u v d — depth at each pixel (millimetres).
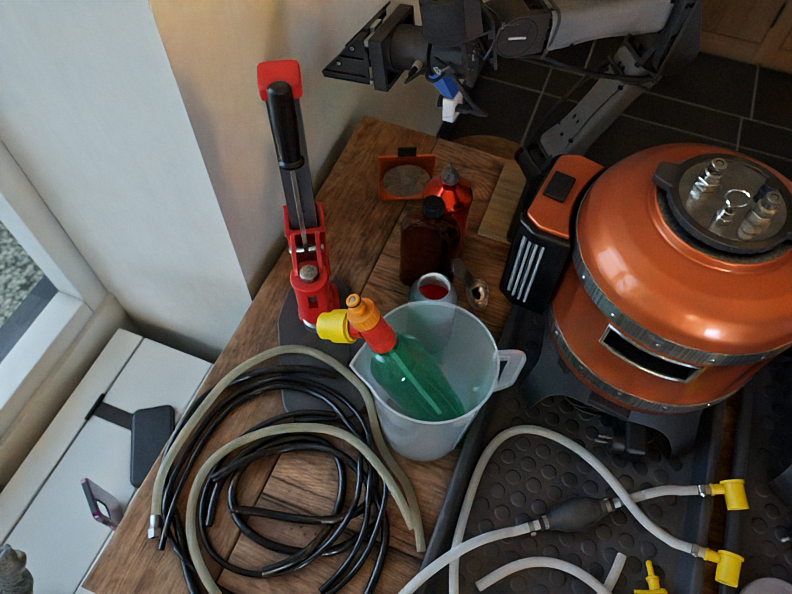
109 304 1382
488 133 2366
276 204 1104
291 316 1047
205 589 841
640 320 685
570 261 786
